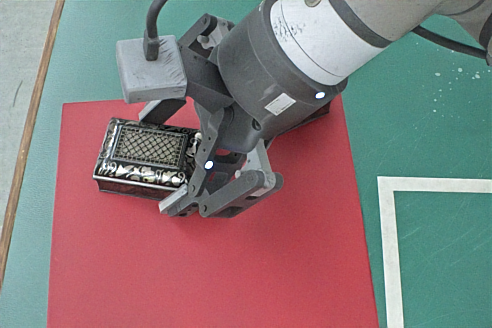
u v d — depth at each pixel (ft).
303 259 1.547
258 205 1.616
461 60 1.859
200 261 1.543
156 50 1.158
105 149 1.565
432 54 1.867
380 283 1.526
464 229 1.594
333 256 1.551
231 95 1.329
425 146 1.712
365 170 1.675
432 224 1.601
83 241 1.565
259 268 1.536
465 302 1.501
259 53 1.201
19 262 1.543
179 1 1.959
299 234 1.579
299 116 1.291
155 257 1.547
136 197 1.625
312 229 1.585
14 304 1.491
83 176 1.653
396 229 1.594
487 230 1.593
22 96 4.780
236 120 1.356
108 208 1.609
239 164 1.456
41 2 5.255
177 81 1.179
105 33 1.896
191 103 1.764
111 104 1.762
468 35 1.907
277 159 1.680
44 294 1.505
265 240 1.571
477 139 1.725
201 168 1.421
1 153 4.536
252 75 1.224
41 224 1.594
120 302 1.491
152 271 1.530
